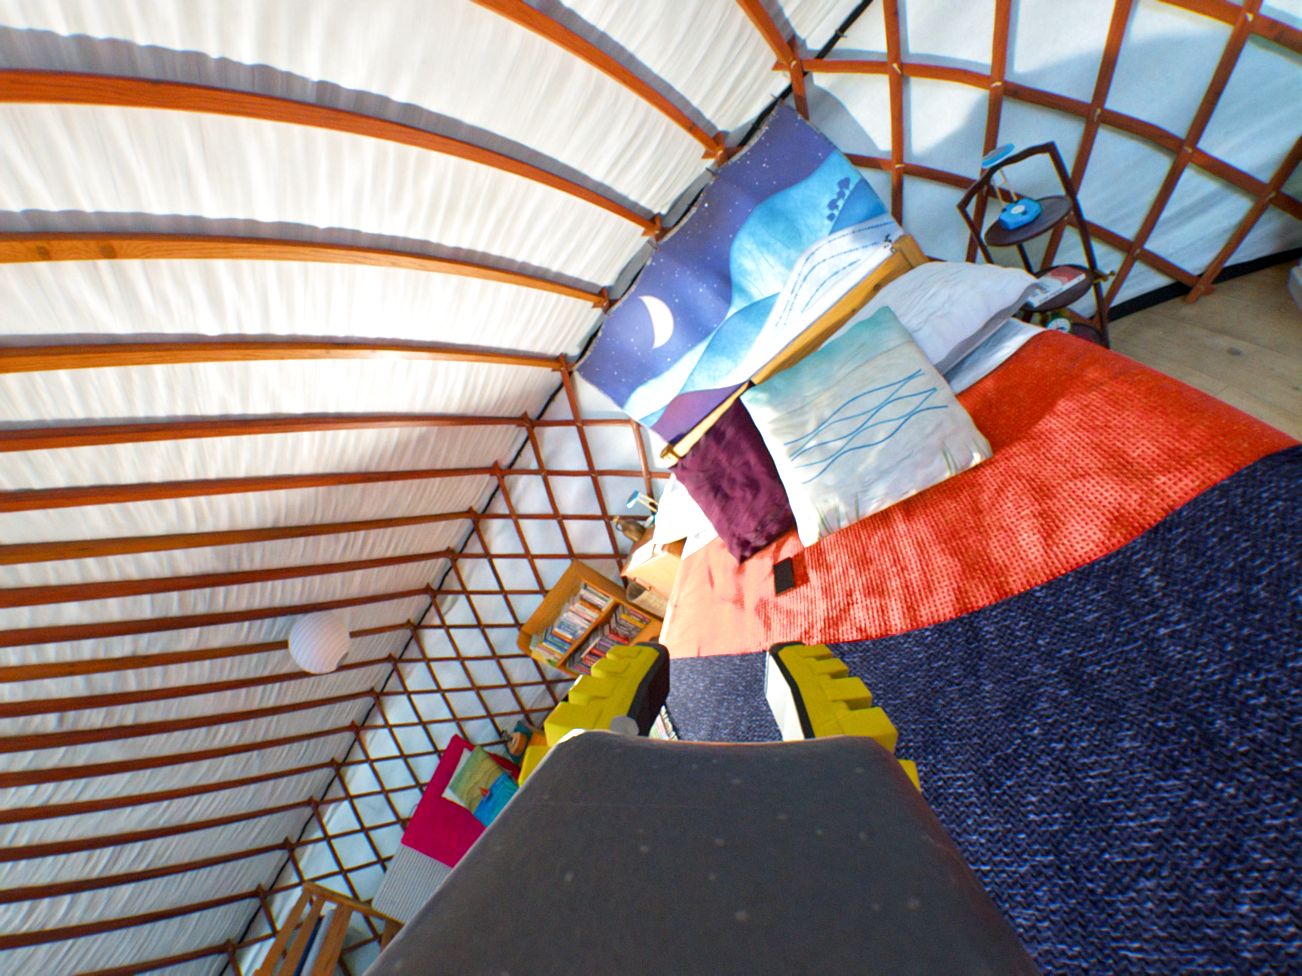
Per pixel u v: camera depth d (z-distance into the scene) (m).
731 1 0.242
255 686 0.584
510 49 0.246
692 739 0.514
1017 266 0.515
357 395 0.727
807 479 0.581
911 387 0.445
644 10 0.243
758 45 0.367
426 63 0.197
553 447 1.742
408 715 1.584
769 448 0.678
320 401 0.618
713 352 1.181
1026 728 0.126
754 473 0.746
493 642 2.015
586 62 0.335
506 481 1.822
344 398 0.690
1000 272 0.342
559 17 0.218
